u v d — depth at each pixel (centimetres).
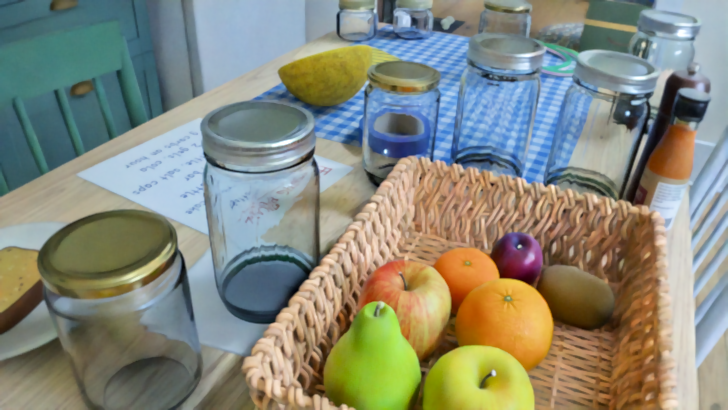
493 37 66.4
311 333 41.7
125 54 87.6
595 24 333.4
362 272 49.3
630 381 39.9
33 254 51.8
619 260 54.5
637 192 60.5
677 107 54.1
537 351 40.9
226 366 44.9
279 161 40.9
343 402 37.0
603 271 55.3
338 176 71.4
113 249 34.4
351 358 36.3
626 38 329.8
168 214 62.8
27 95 76.5
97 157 73.8
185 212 63.2
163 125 82.8
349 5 117.0
